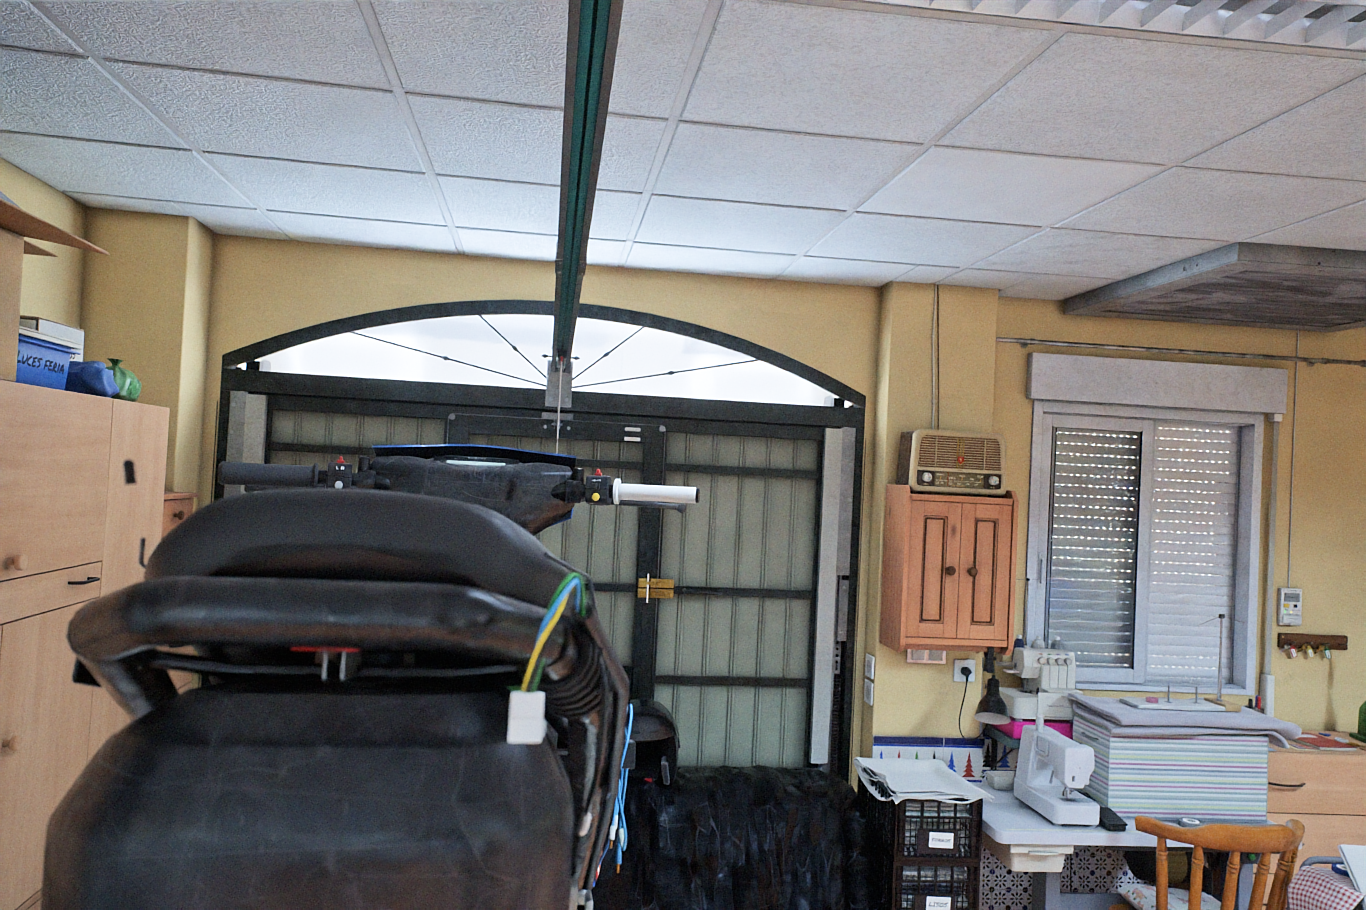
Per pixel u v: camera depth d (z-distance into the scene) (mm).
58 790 2534
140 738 520
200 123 2479
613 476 3957
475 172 2748
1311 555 4282
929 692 3907
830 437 4000
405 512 579
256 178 2934
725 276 3968
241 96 2277
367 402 3797
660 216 3104
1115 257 3358
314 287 3759
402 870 503
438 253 3821
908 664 3898
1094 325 4171
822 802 3388
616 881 3153
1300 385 4288
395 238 3605
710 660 3997
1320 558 4288
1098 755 3585
